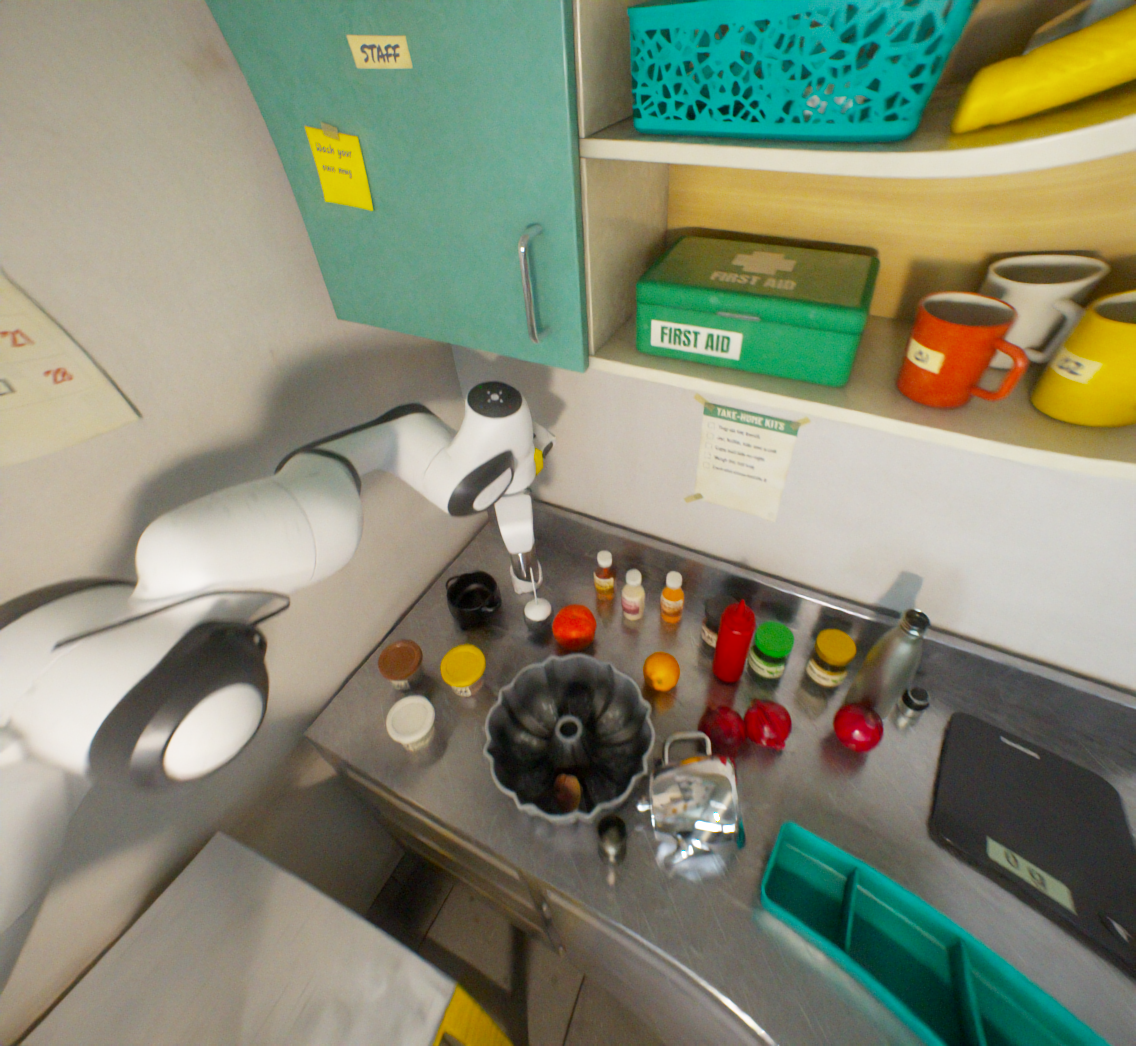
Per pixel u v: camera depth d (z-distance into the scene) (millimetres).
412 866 1570
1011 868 801
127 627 432
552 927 1078
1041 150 403
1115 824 847
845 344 562
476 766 942
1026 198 589
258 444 797
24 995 813
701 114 489
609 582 1131
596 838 854
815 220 679
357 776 1046
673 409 956
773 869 808
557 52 469
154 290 632
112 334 612
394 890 1516
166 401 671
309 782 1094
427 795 911
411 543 1171
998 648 957
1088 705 904
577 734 875
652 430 1006
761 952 749
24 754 413
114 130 590
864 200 643
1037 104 425
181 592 440
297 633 962
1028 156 406
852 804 869
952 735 920
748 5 434
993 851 811
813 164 455
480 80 512
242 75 663
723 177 696
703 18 449
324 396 875
